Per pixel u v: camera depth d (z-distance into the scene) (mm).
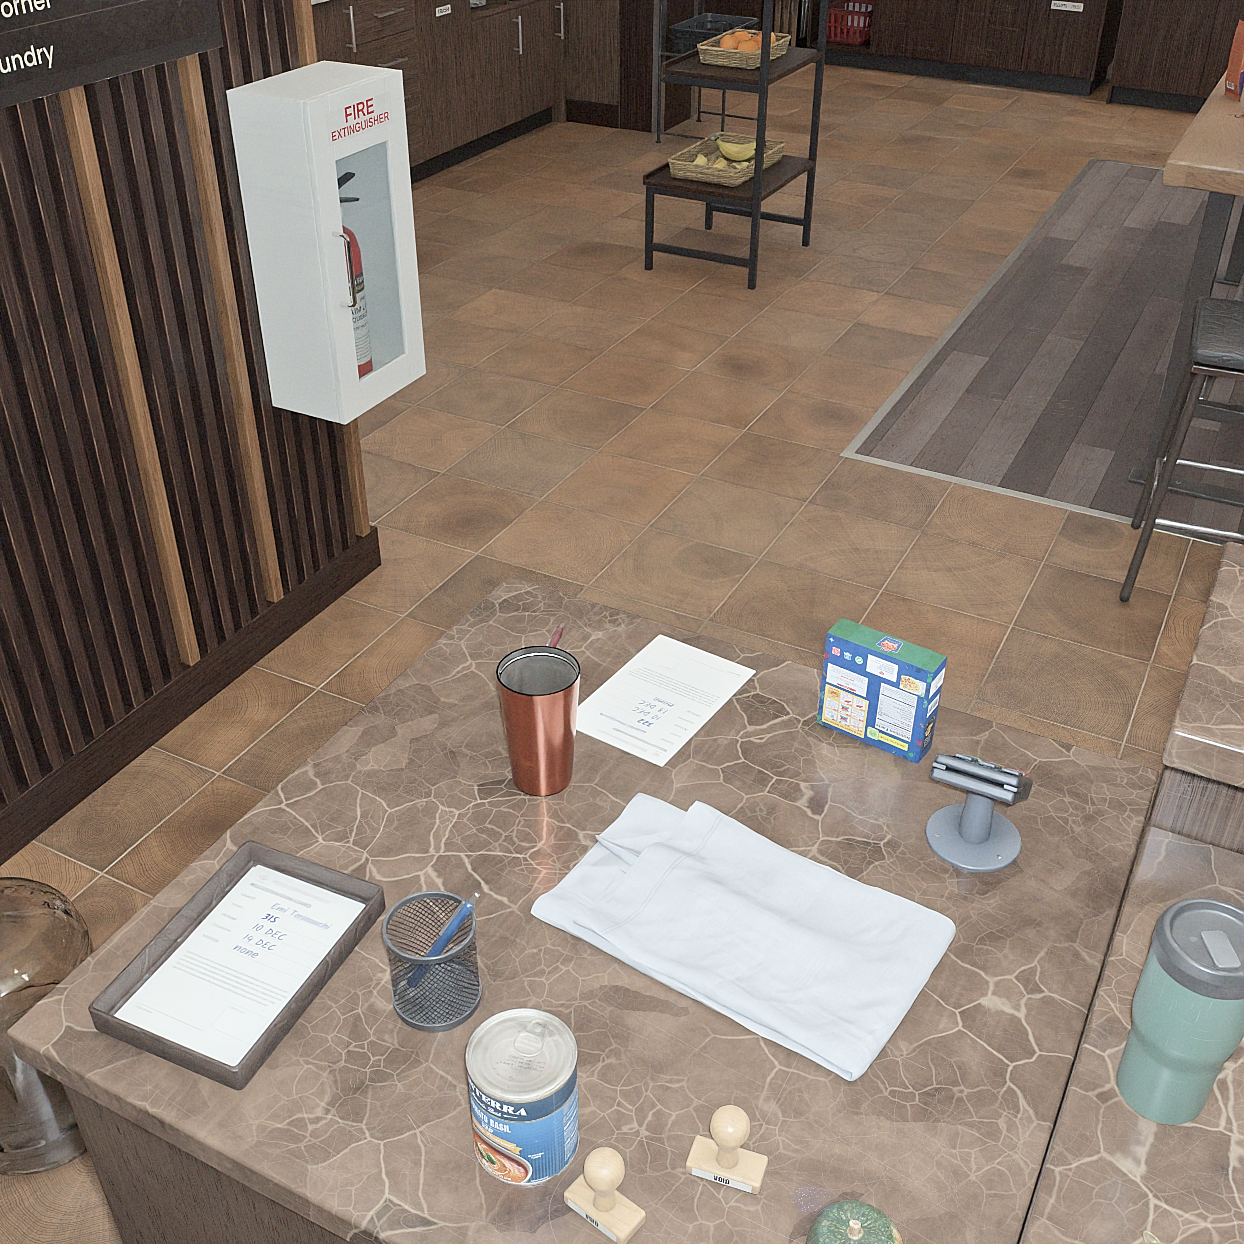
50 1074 1205
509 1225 1055
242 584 2902
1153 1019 970
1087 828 1433
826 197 5887
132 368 2453
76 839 2550
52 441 2332
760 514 3585
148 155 2378
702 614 3192
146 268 2446
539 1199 1074
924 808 1459
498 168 6225
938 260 5230
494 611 1769
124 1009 1219
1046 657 3056
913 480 3746
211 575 2813
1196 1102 1003
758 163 4689
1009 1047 1198
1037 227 5574
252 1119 1133
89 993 1242
